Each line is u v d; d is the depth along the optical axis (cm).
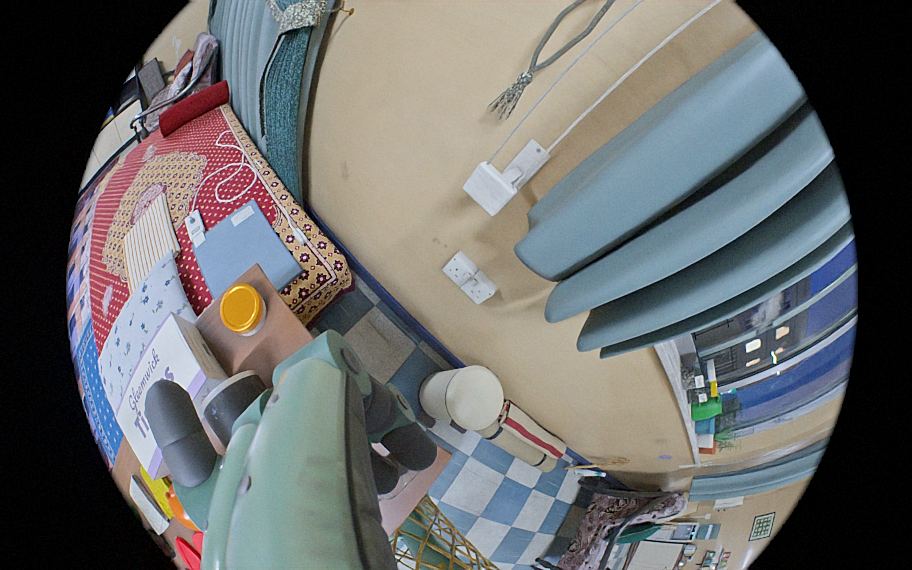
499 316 68.6
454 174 45.3
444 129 38.8
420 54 28.0
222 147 48.8
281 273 53.4
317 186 79.6
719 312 14.4
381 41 27.3
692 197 15.0
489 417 74.3
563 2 11.4
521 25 17.7
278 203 60.0
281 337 25.1
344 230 89.4
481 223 50.3
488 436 98.4
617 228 18.9
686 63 8.3
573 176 24.6
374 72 34.2
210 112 43.8
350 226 84.2
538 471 111.6
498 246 52.0
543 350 67.3
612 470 113.2
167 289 24.0
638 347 24.2
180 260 33.1
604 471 122.6
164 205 27.4
